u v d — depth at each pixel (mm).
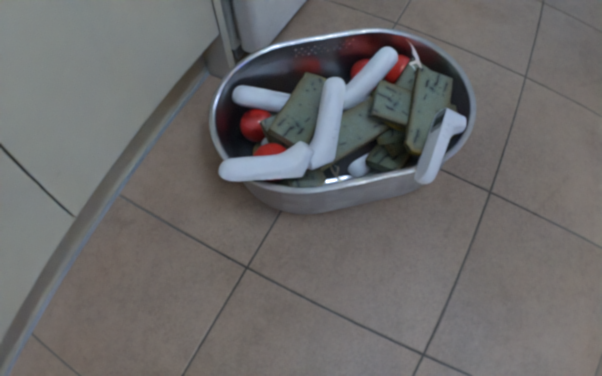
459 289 746
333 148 722
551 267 751
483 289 743
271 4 847
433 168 640
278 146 725
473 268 761
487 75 949
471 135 880
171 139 904
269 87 874
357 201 777
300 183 784
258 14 821
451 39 1000
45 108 517
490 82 940
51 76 503
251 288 764
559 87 933
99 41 556
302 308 746
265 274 774
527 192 820
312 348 715
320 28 1025
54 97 524
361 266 773
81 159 626
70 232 758
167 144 900
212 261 788
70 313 749
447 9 1048
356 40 826
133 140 832
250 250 794
